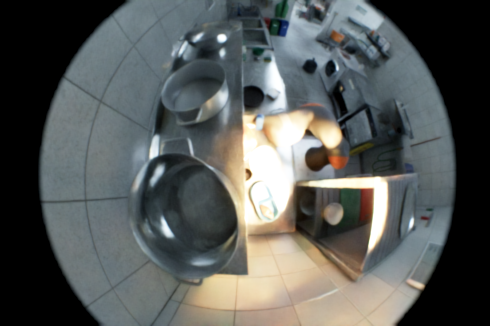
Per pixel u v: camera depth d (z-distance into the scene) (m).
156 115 0.338
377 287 0.174
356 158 1.963
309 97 2.024
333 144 0.483
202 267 0.244
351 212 0.768
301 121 0.464
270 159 0.975
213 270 0.215
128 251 0.193
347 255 0.494
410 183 0.314
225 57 0.400
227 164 0.370
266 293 0.366
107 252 0.124
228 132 0.376
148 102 0.290
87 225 0.092
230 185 0.300
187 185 0.359
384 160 1.282
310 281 0.391
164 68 0.319
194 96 0.379
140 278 0.194
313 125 0.491
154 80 0.288
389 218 0.308
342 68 1.347
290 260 0.596
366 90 1.150
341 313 0.163
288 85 2.034
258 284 0.427
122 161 0.218
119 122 0.191
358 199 0.775
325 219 0.722
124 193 0.223
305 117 0.479
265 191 1.019
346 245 0.601
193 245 0.347
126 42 0.094
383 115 1.035
